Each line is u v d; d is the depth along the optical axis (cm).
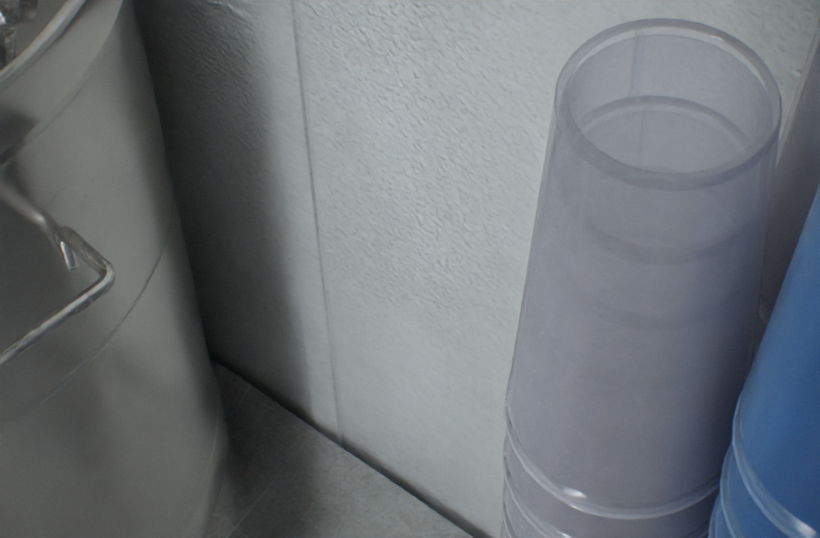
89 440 98.7
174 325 103.3
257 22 93.7
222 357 129.2
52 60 79.2
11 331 87.4
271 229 109.4
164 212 98.1
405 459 119.5
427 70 86.0
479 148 87.6
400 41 85.9
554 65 79.0
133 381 99.8
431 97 87.4
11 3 102.8
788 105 70.5
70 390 94.3
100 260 83.5
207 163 109.2
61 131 82.3
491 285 95.9
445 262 97.6
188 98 105.0
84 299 82.2
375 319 108.2
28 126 79.5
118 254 92.2
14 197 81.6
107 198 88.9
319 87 94.0
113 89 86.1
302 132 98.0
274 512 119.6
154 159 94.8
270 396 128.1
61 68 80.2
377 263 103.1
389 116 91.2
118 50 85.8
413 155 92.2
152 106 94.3
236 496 120.5
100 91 84.6
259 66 96.7
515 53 80.3
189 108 105.8
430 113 88.4
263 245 111.8
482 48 81.7
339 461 121.9
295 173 101.8
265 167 104.4
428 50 84.8
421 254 98.8
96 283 82.6
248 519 119.3
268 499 120.2
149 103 93.2
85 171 85.7
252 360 125.8
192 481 113.9
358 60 89.6
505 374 101.8
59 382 93.1
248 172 106.3
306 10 89.7
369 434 120.7
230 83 100.3
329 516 119.2
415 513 119.1
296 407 126.2
